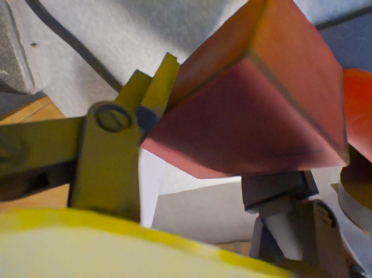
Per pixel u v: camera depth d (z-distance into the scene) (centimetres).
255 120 5.7
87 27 16.0
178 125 7.4
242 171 8.8
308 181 7.1
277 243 7.7
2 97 20.7
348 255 7.0
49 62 18.0
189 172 11.2
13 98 20.7
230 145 7.4
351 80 13.6
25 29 16.0
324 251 5.7
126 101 6.0
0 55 16.0
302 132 5.4
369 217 12.1
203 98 5.7
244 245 134.2
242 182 9.8
